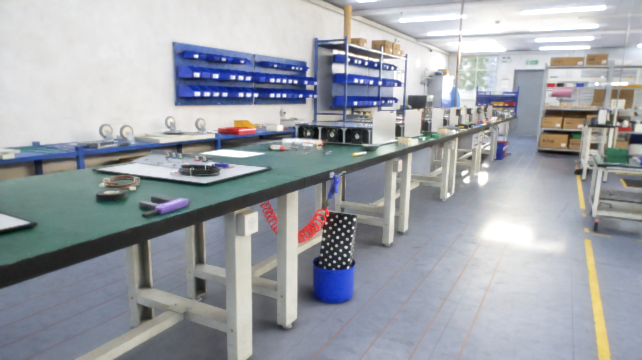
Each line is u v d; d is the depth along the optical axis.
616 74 13.127
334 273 2.438
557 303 2.533
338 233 2.502
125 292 2.568
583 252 3.397
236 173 1.830
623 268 3.086
